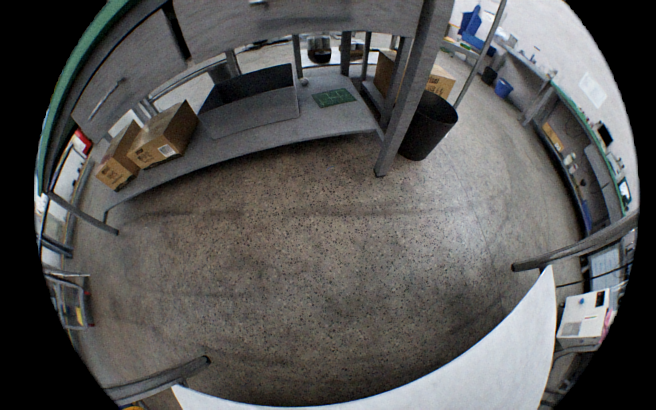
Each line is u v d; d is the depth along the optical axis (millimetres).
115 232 498
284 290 528
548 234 590
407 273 559
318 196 686
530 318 231
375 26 203
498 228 628
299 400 321
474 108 1110
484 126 996
